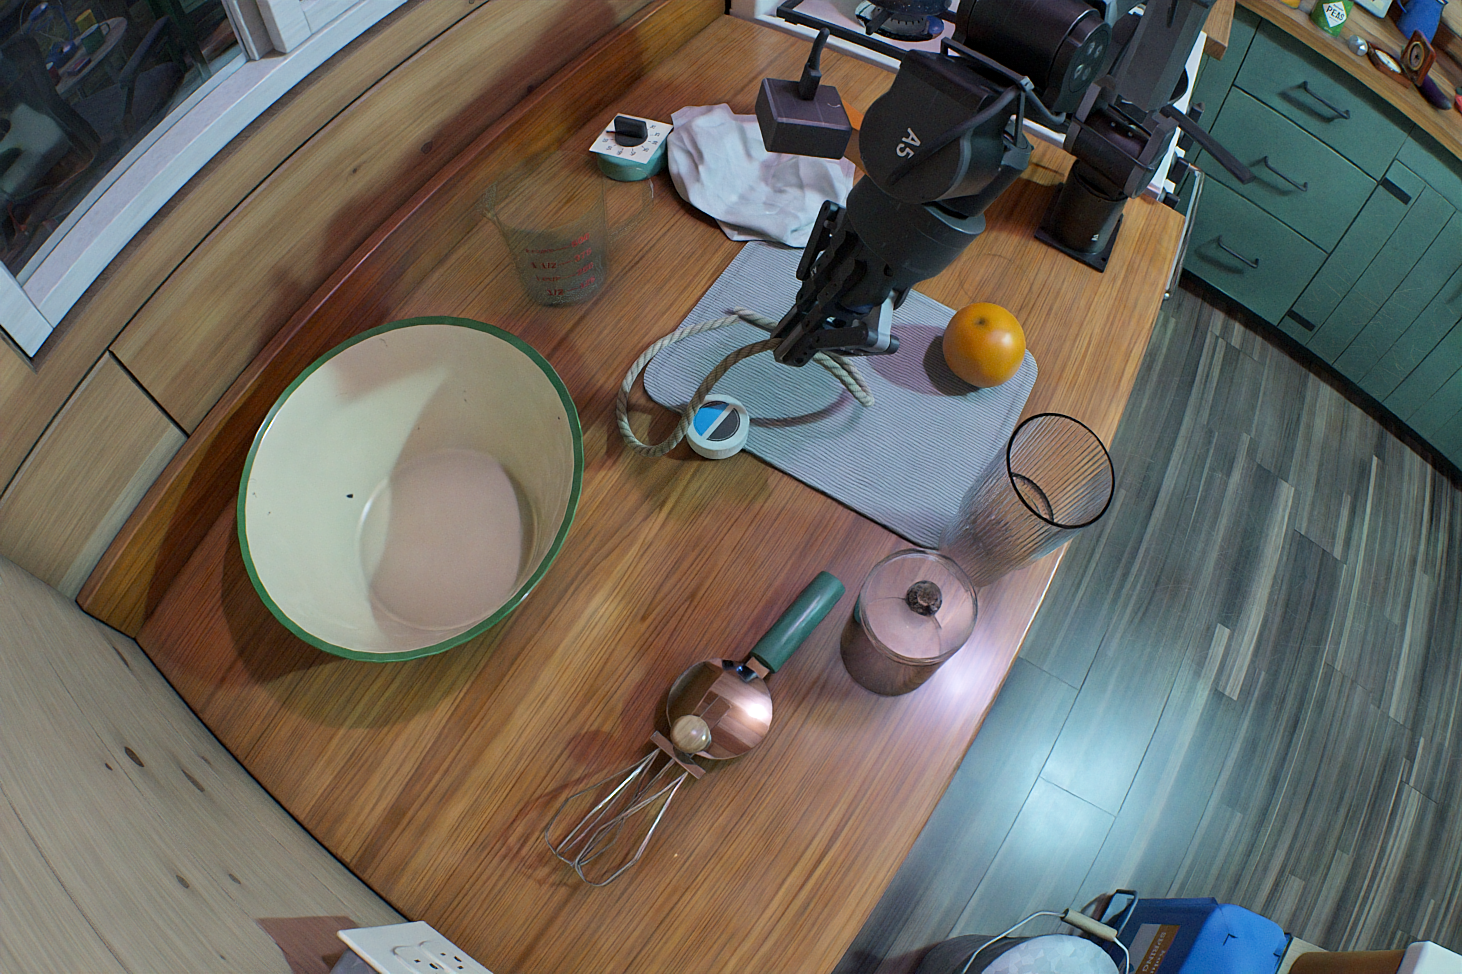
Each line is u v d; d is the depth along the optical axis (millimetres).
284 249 593
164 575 596
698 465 660
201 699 564
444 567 617
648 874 520
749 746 539
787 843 530
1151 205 806
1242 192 1525
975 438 666
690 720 517
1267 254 1600
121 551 537
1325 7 1041
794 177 779
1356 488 1640
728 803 544
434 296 740
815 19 915
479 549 624
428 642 506
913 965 1231
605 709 574
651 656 592
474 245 768
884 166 389
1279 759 1358
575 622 603
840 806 542
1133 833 1319
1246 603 1519
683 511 643
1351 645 1459
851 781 550
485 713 571
